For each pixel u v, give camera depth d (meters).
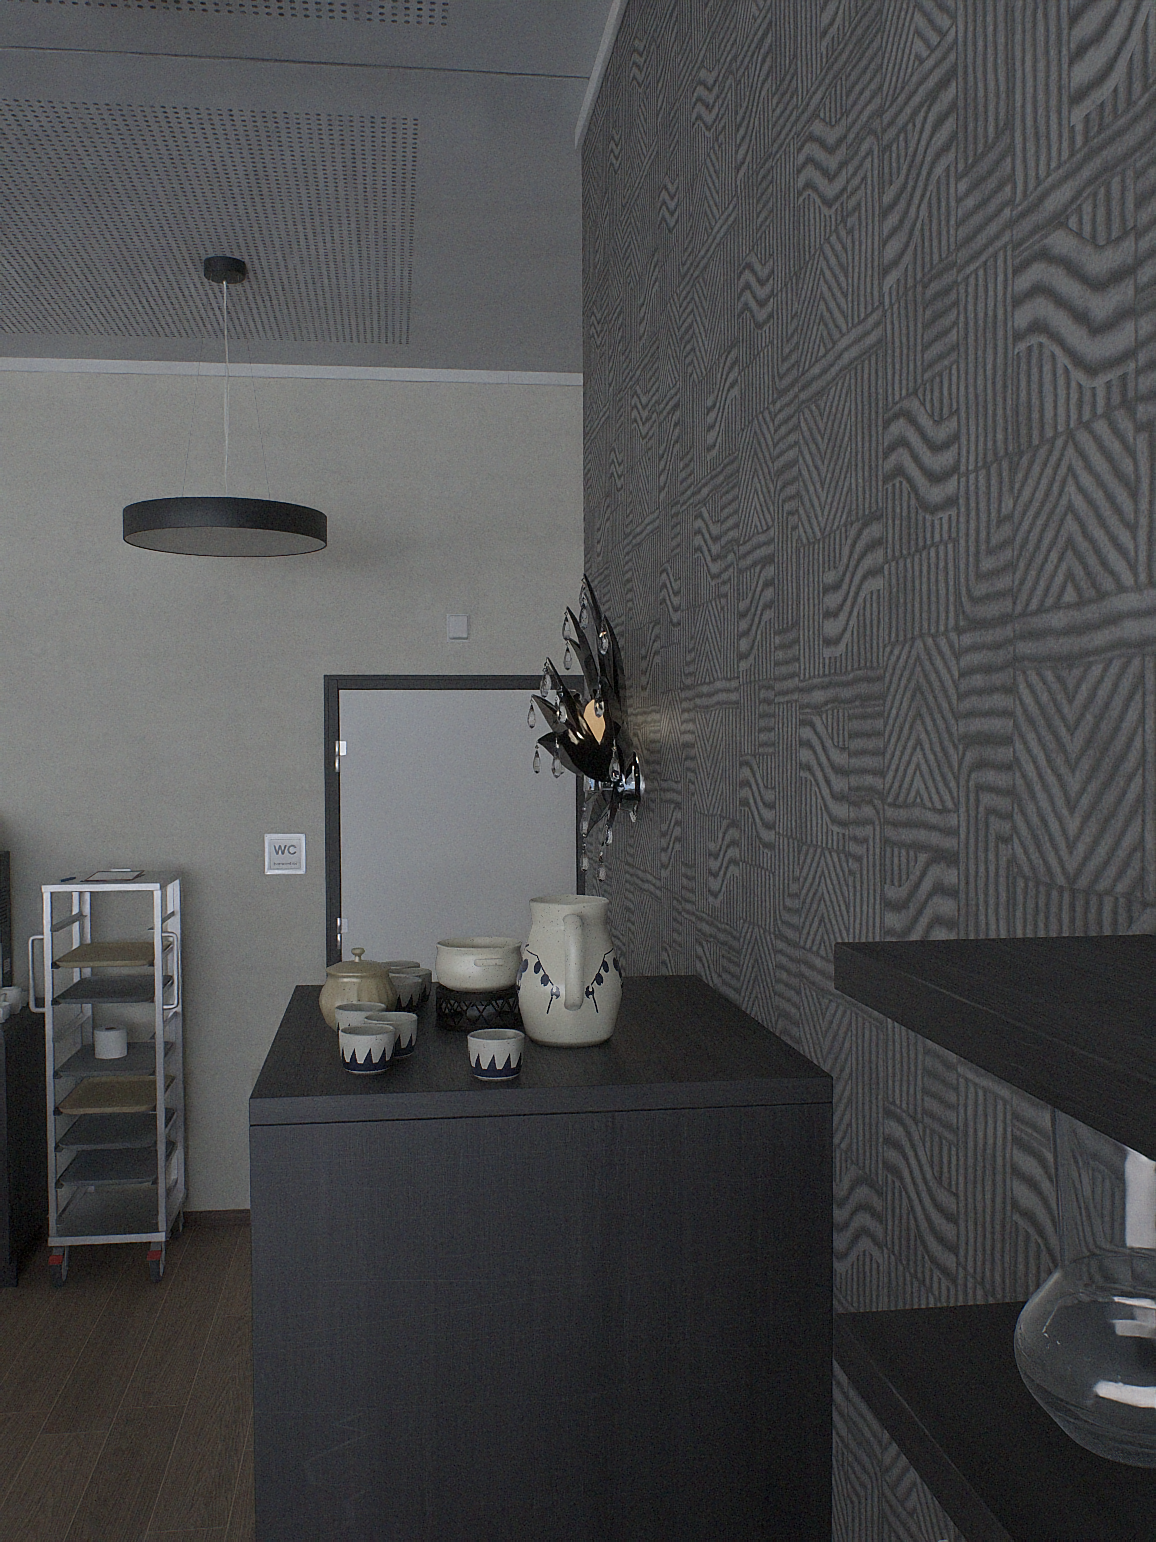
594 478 3.028
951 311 1.094
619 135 2.660
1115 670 0.850
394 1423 1.356
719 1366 1.398
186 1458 3.447
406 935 5.235
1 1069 4.474
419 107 3.069
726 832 1.853
